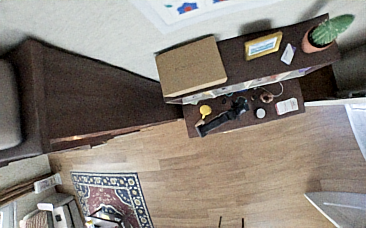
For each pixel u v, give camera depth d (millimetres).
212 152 2152
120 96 733
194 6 419
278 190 1833
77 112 476
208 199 2173
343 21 403
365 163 1507
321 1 471
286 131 1816
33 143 334
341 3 519
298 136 1755
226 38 704
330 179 1605
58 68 419
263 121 1254
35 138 329
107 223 2315
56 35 376
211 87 740
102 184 2865
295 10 489
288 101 1169
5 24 312
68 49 468
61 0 280
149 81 1073
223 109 1367
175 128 2323
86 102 524
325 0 472
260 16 519
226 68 714
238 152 2036
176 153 2325
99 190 2911
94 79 584
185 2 393
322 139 1635
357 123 1515
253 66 672
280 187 1825
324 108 1624
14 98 339
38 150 325
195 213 2240
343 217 1304
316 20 560
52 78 394
